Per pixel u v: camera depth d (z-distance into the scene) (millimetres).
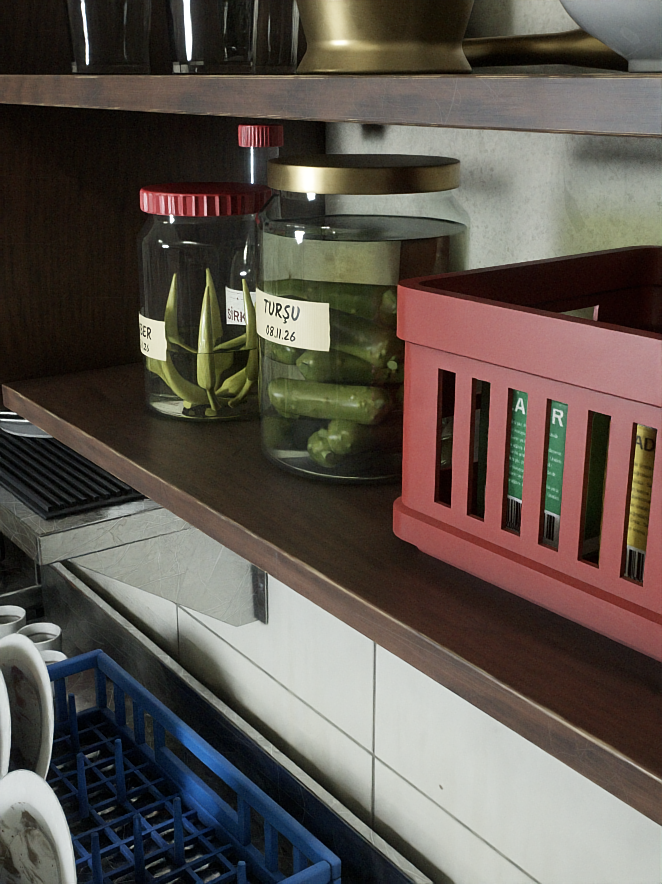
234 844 1171
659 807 371
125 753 1334
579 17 439
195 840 1190
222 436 717
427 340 494
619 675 431
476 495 572
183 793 1251
